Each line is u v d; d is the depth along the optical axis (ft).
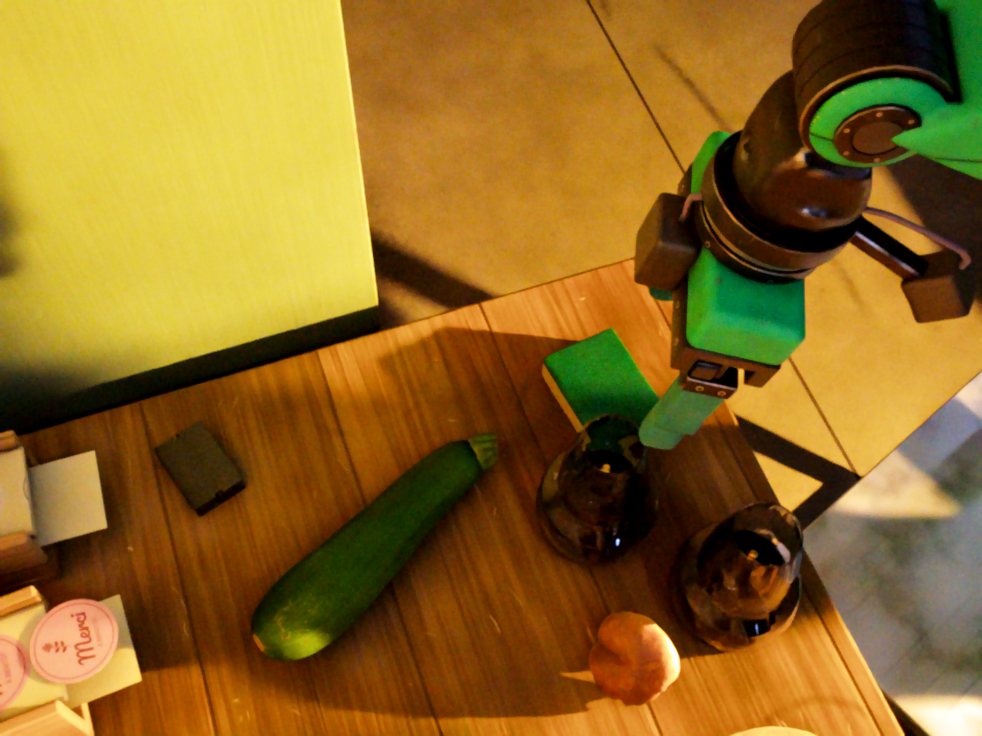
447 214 6.579
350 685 2.302
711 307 1.604
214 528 2.465
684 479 2.540
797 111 1.415
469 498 2.509
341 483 2.522
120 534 2.456
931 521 3.089
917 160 6.831
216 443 2.521
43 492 2.375
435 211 6.588
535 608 2.387
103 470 2.530
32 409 2.687
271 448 2.562
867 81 1.318
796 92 1.421
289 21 1.968
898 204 6.663
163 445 2.517
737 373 1.750
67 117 1.982
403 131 6.887
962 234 6.561
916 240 6.535
